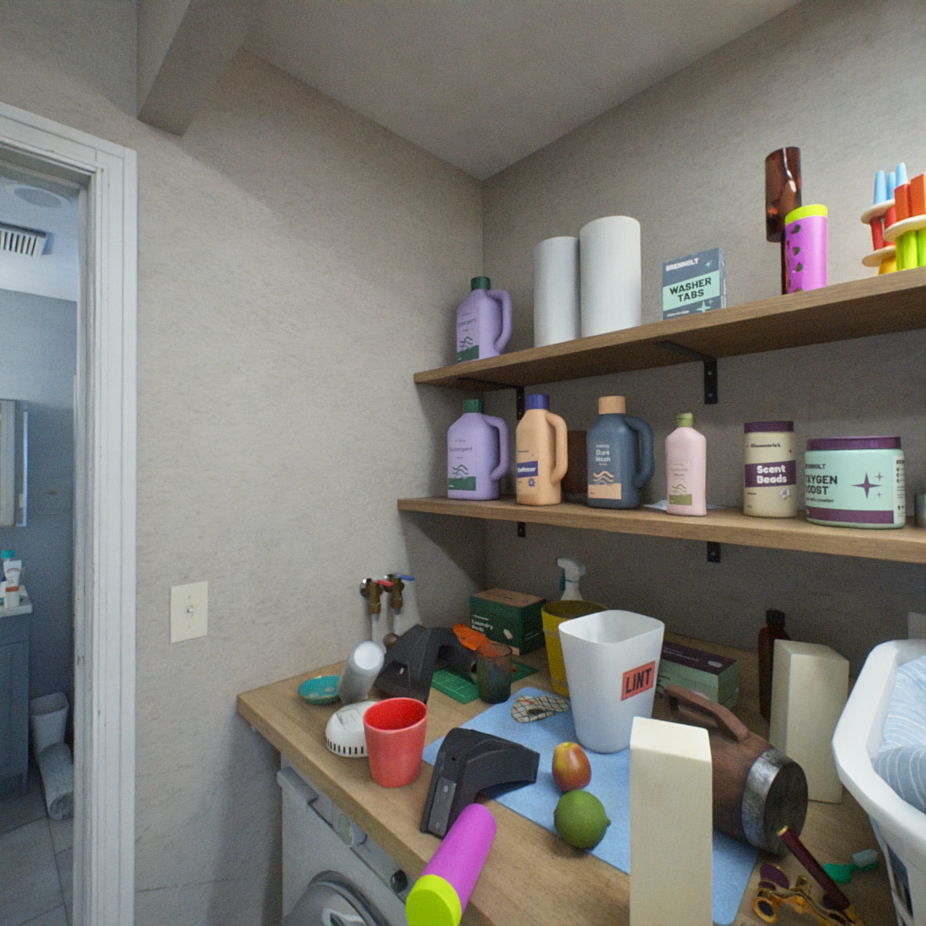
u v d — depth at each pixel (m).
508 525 1.588
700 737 0.533
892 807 0.351
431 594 1.493
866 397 0.949
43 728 2.503
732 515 0.927
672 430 1.215
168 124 1.003
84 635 0.953
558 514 1.015
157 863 0.987
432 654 1.078
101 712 0.918
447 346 1.558
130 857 0.943
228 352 1.100
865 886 0.591
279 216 1.187
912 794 0.364
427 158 1.515
